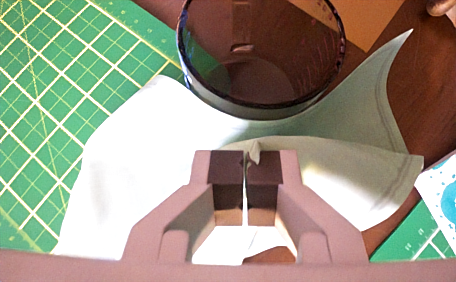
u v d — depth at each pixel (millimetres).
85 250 185
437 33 235
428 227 198
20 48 222
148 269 61
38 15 228
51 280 58
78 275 59
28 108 211
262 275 60
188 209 85
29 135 207
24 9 230
